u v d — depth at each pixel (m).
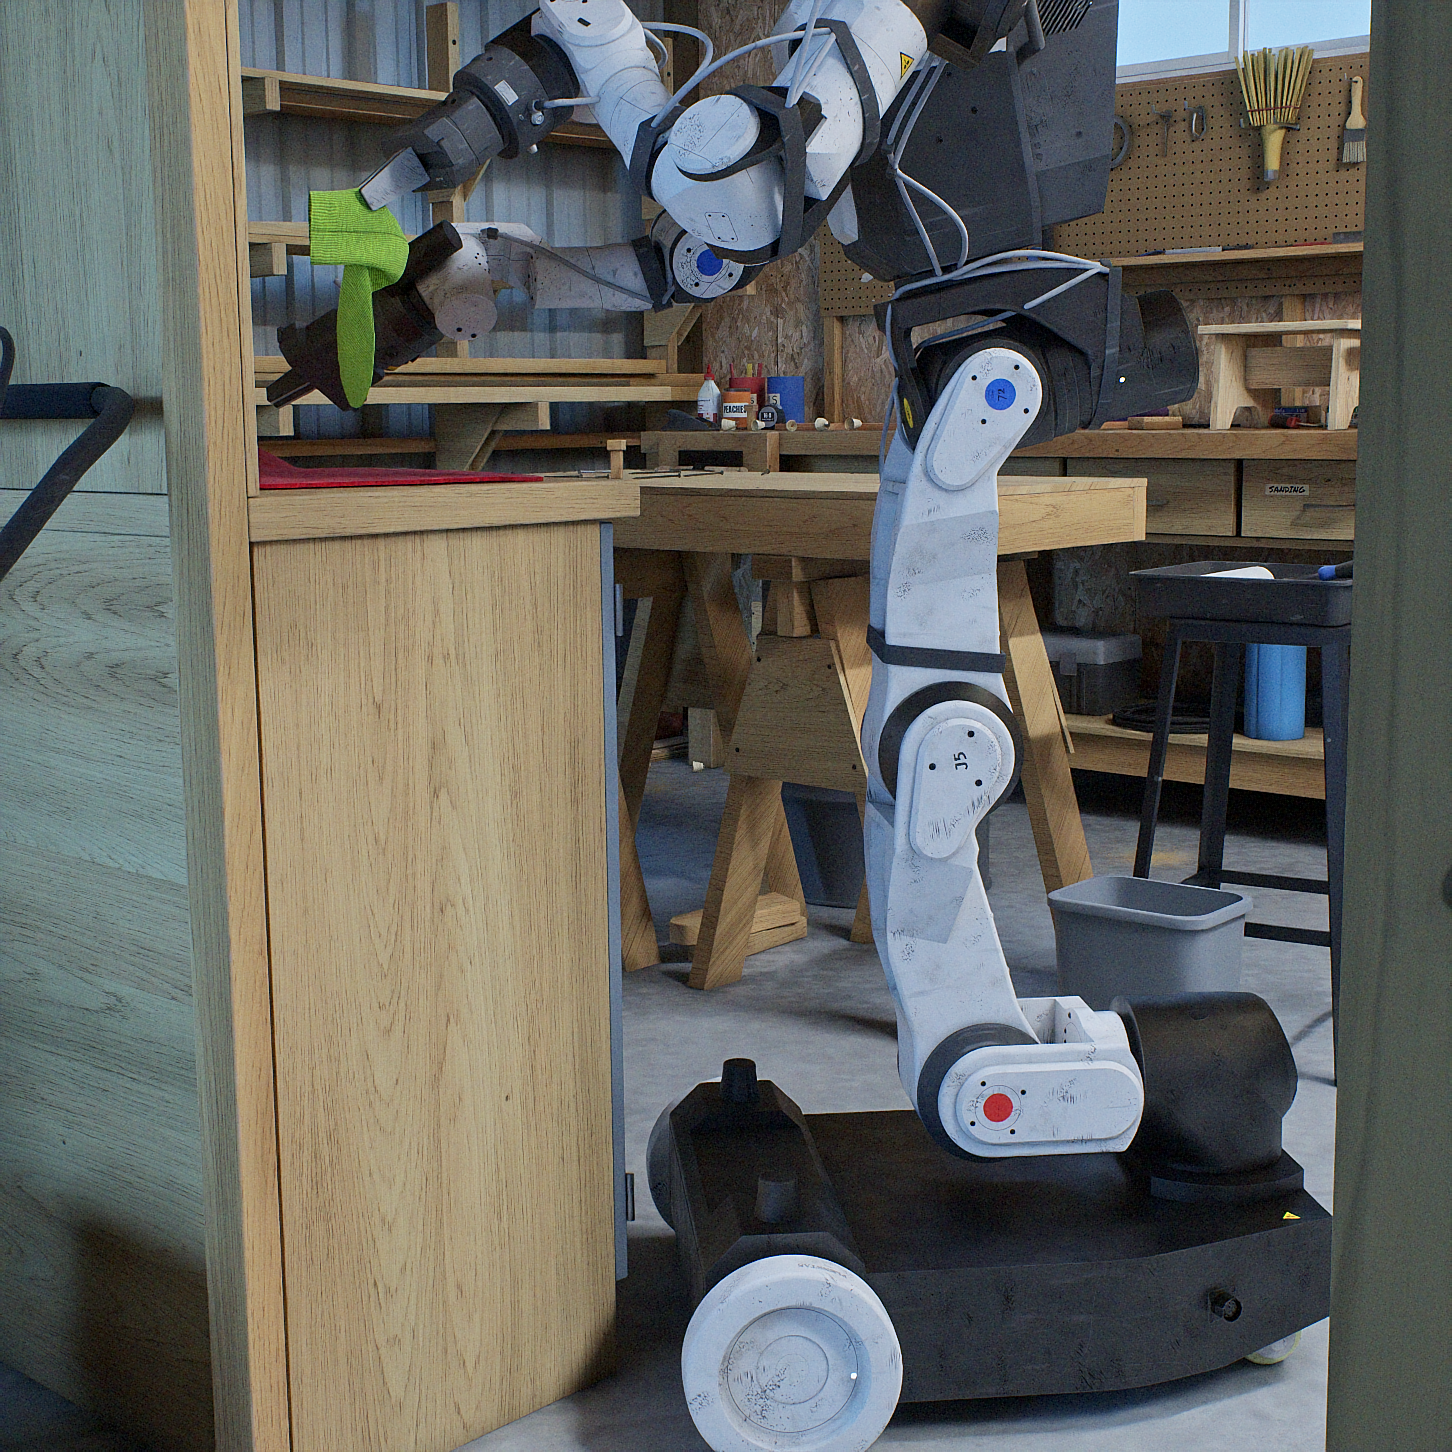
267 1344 1.822
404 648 1.876
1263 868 4.441
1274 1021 2.184
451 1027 1.957
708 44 1.806
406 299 2.244
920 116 1.938
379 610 1.852
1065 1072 2.105
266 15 5.347
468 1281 2.001
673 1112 2.404
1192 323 5.284
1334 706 3.011
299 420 5.534
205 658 1.730
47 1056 2.065
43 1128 2.088
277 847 1.795
